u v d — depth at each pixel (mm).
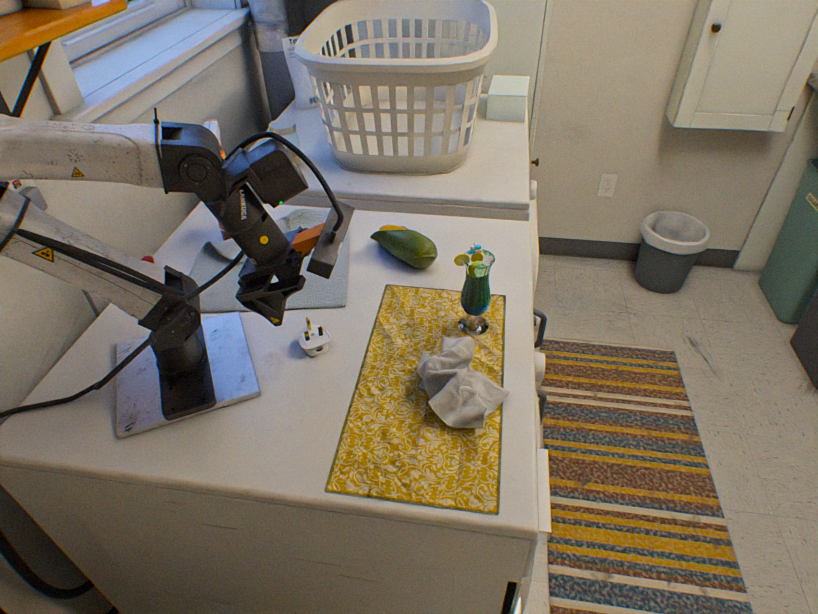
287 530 715
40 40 691
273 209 1187
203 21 1519
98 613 1245
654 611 1458
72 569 1148
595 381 2083
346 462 695
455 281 981
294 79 1600
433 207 1248
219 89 1577
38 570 1055
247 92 1754
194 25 1486
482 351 843
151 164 591
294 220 1128
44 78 953
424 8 1559
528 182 1277
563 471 1787
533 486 667
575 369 2132
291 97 1743
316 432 733
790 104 1979
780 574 1531
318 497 660
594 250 2683
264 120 1901
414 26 1586
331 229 692
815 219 2101
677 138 2277
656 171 2382
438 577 735
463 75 1131
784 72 1923
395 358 835
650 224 2463
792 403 1993
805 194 2176
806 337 2111
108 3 805
